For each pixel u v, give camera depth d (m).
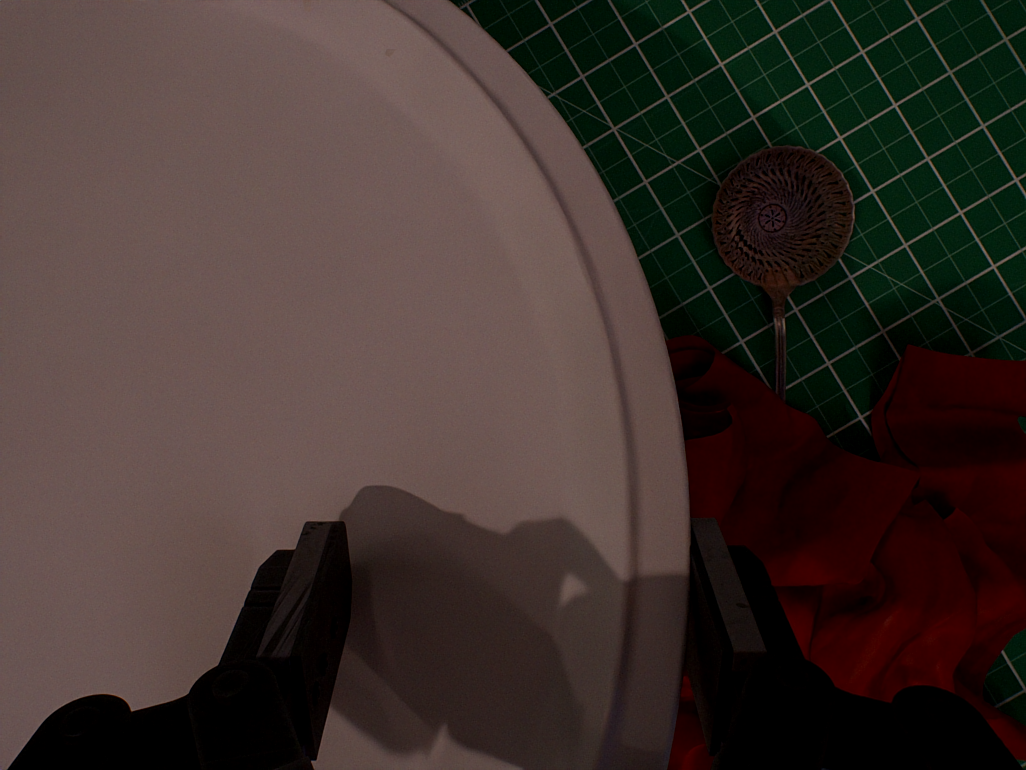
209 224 0.197
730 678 0.127
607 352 0.159
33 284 0.198
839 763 0.114
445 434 0.173
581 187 0.173
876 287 0.341
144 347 0.189
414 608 0.163
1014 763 0.106
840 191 0.326
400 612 0.163
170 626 0.168
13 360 0.193
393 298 0.184
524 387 0.174
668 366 0.159
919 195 0.341
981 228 0.340
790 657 0.123
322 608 0.140
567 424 0.168
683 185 0.345
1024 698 0.338
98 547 0.176
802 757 0.107
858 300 0.342
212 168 0.202
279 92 0.206
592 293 0.163
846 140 0.342
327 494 0.172
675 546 0.148
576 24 0.347
